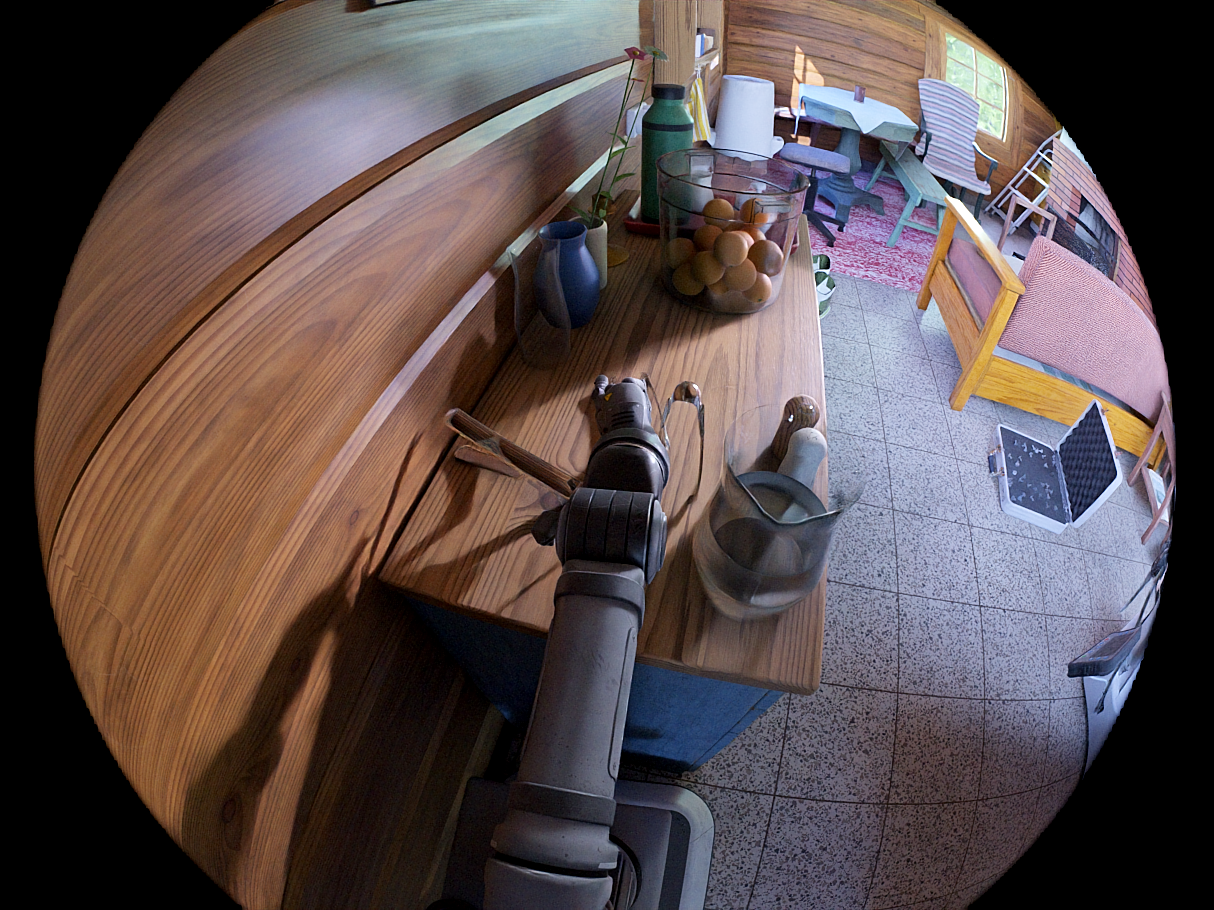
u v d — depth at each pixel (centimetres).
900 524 144.2
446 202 45.8
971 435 168.1
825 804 95.1
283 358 31.0
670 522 50.5
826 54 308.4
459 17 35.7
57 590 13.0
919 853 81.5
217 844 23.3
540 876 18.4
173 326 21.5
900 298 230.8
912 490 152.4
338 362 37.0
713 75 256.6
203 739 25.4
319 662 40.1
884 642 120.4
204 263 22.2
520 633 49.7
